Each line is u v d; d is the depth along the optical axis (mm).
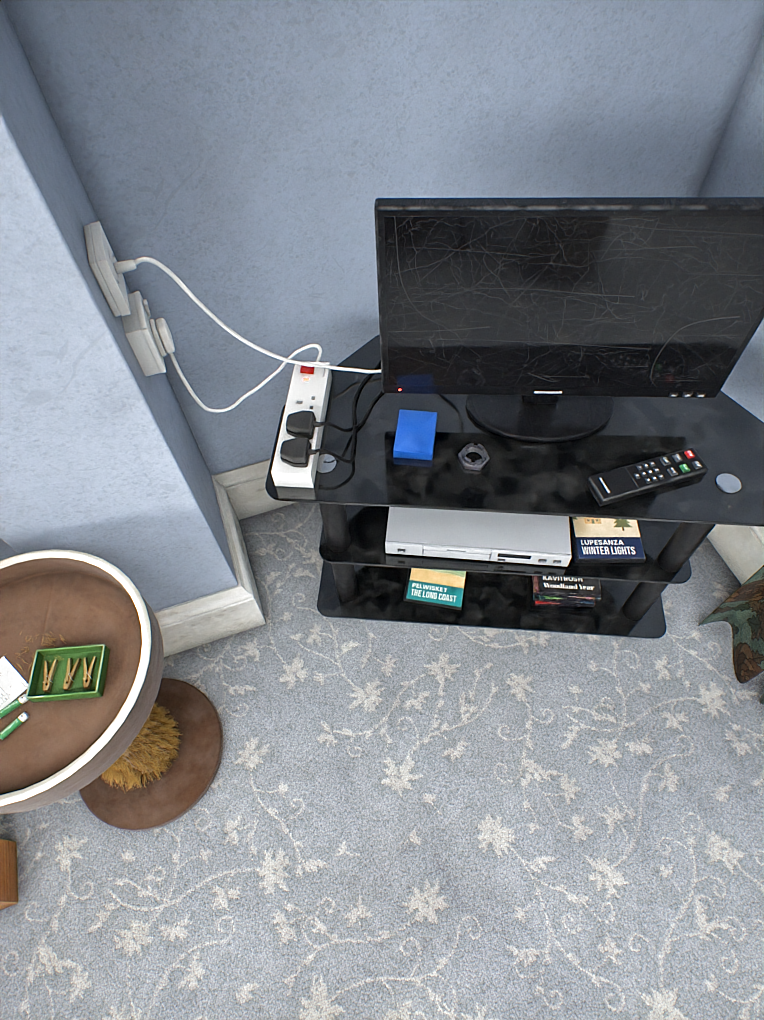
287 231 1123
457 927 1217
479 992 1162
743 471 1040
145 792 1345
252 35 872
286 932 1221
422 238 824
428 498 1032
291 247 1150
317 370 1143
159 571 1268
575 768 1363
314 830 1315
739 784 1336
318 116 985
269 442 1554
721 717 1410
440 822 1315
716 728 1398
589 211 782
